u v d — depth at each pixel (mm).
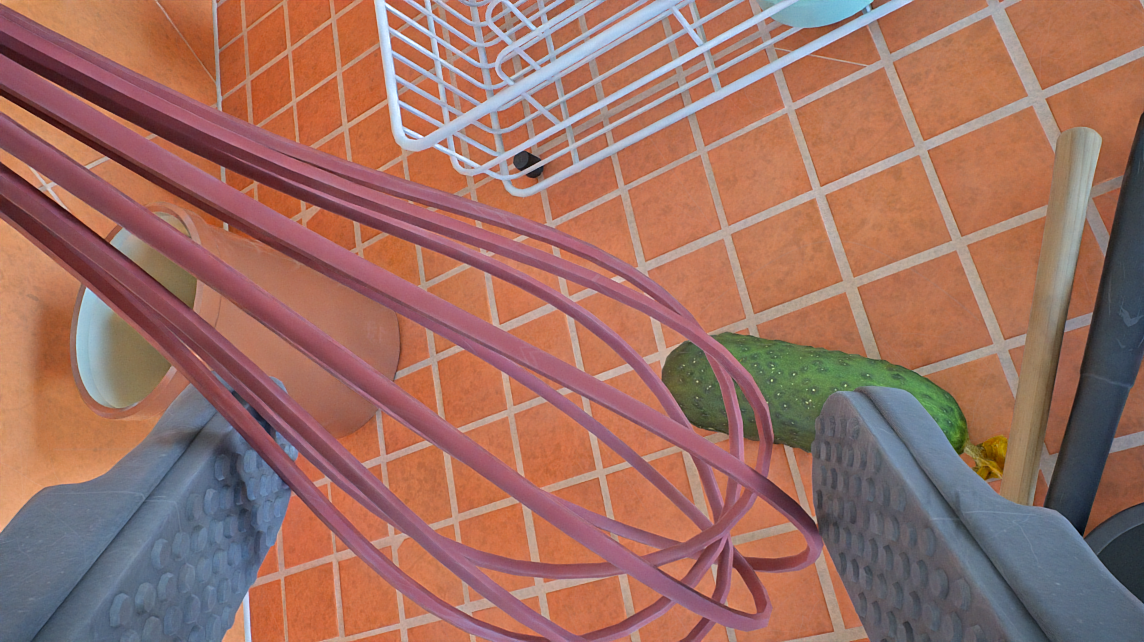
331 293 534
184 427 104
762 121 467
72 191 79
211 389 97
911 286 406
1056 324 345
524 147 463
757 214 457
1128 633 75
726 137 477
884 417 113
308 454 120
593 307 500
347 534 111
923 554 93
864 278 419
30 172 580
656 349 472
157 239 82
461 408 537
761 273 448
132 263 85
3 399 515
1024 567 83
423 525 103
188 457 98
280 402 93
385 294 92
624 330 485
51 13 640
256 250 501
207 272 84
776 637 406
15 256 551
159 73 709
